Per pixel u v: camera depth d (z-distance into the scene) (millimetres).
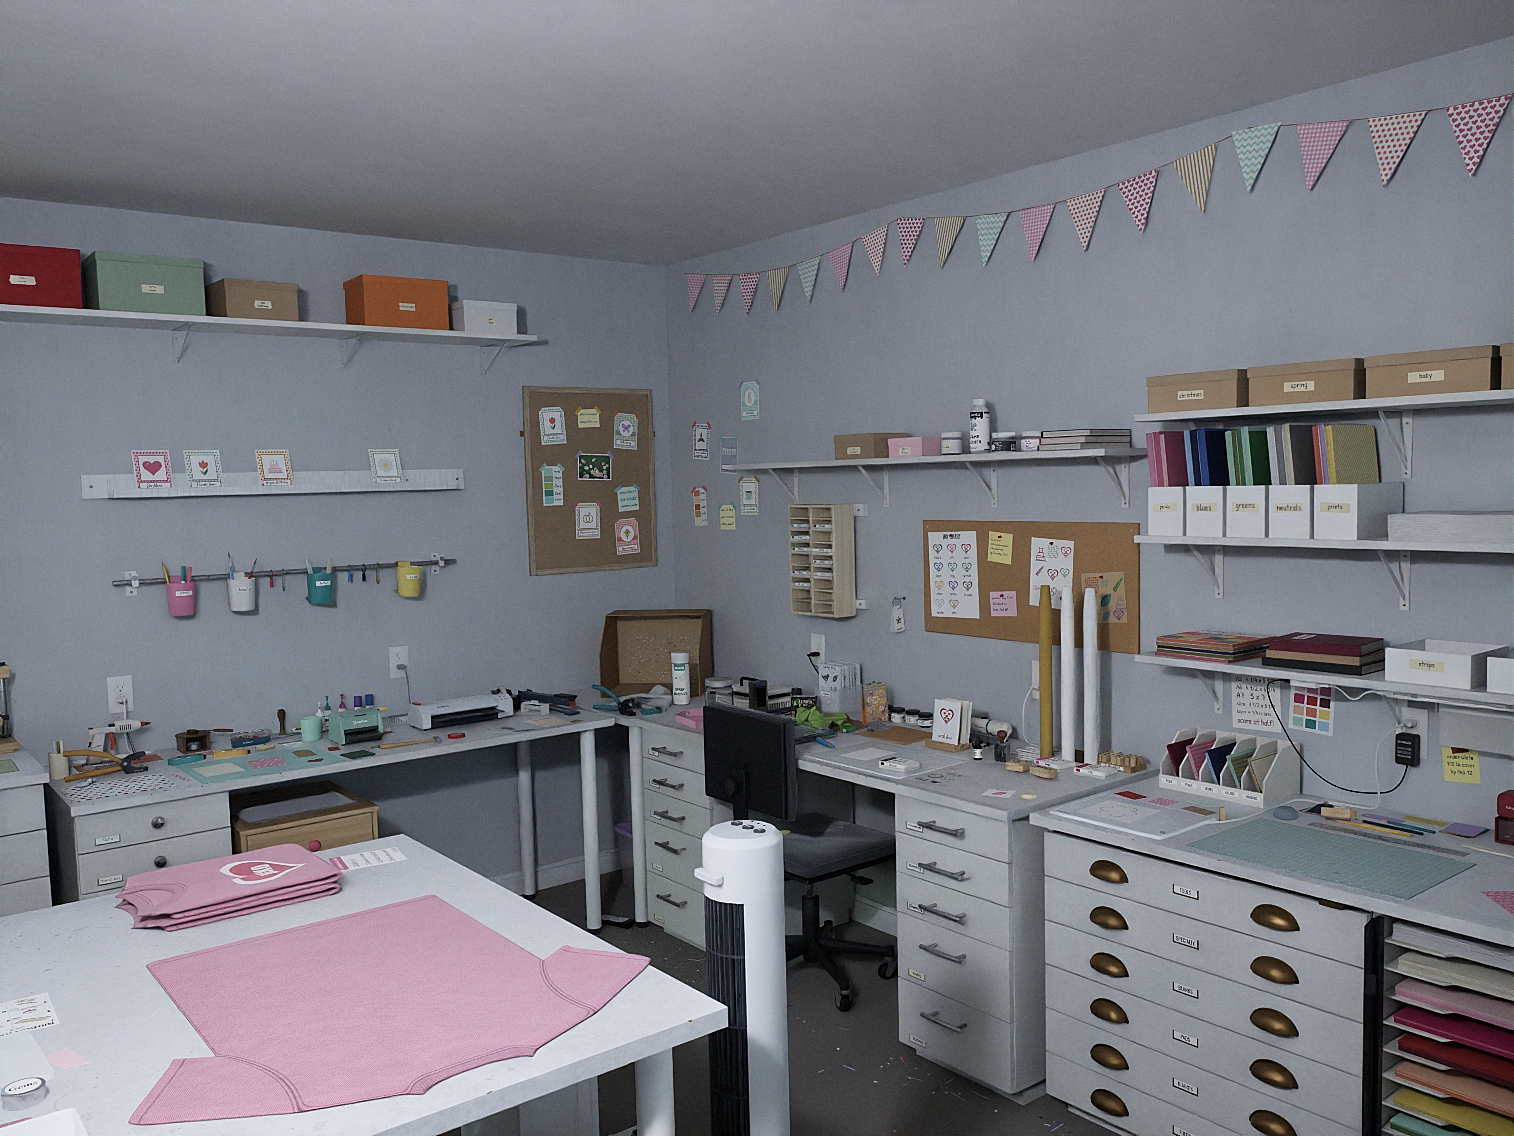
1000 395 3664
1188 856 2565
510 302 4567
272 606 4080
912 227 3885
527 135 3071
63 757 3504
